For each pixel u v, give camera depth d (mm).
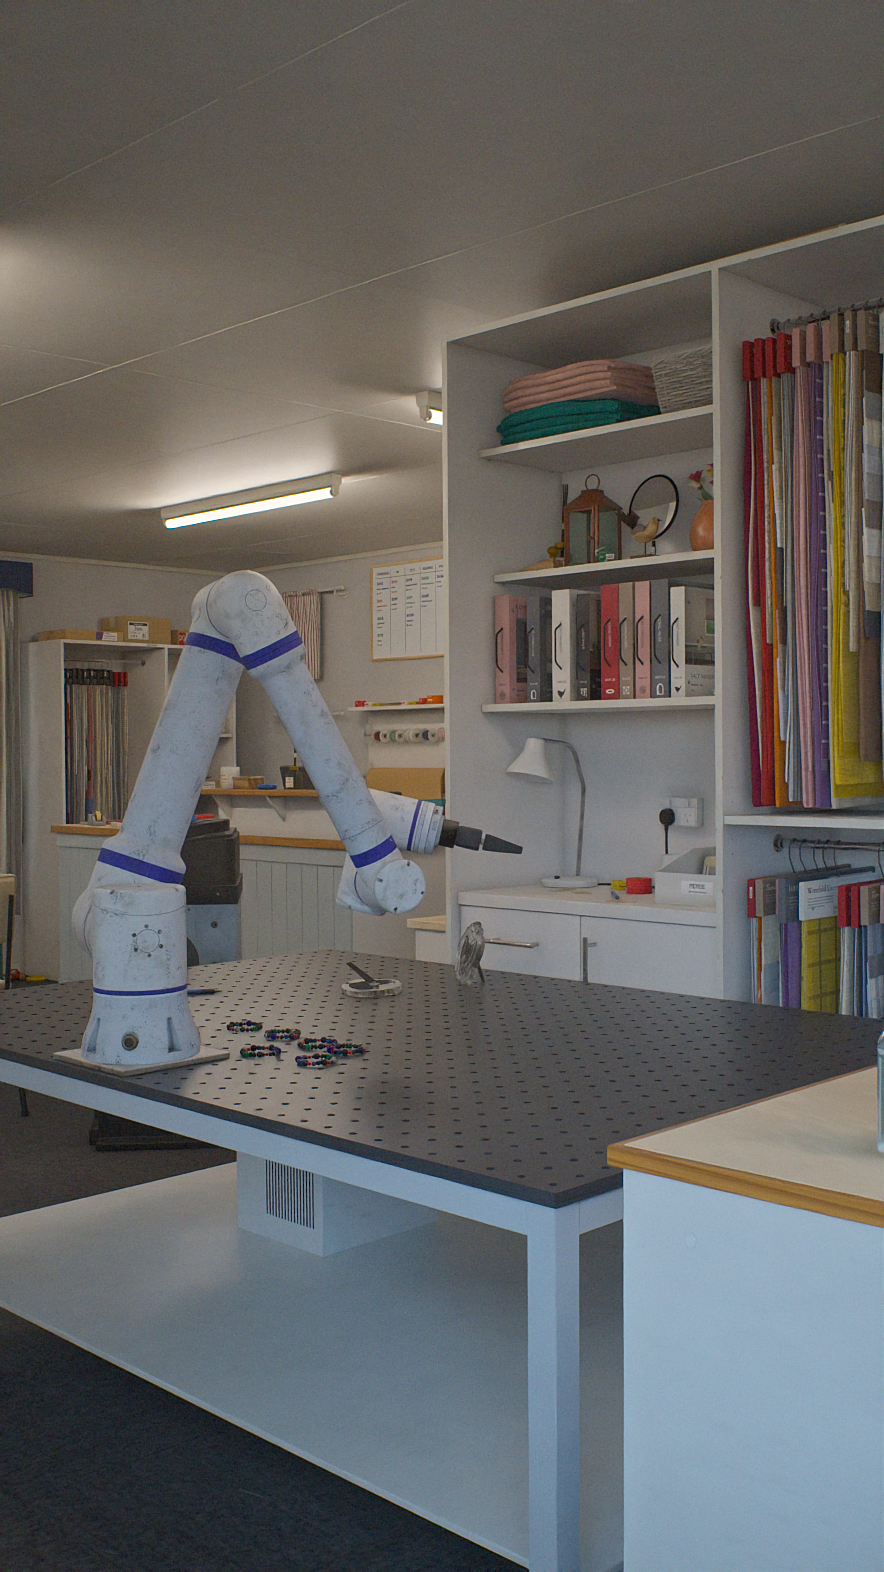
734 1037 2748
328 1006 3127
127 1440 2771
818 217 3305
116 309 3957
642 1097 2279
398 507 7233
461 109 2735
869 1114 1485
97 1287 2910
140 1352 2589
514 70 2577
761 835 3418
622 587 3684
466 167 3012
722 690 3306
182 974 2576
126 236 3395
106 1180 4493
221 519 7550
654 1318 1354
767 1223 1269
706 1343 1315
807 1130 1425
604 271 3681
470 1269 3004
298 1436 2264
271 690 2708
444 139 2871
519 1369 2509
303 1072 2480
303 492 6523
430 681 8487
